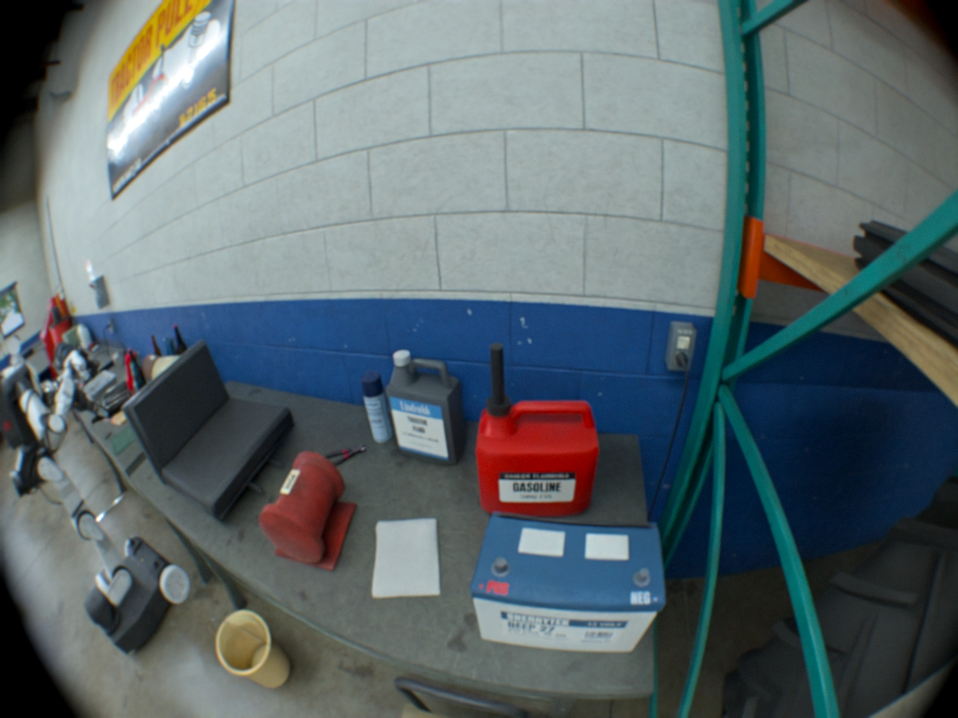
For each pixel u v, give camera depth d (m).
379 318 1.127
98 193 1.236
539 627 0.504
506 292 1.008
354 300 1.119
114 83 0.825
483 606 0.501
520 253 0.954
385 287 1.077
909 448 0.827
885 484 0.936
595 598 0.451
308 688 0.942
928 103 0.312
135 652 0.683
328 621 0.571
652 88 0.691
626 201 0.836
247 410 1.047
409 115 0.843
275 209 1.036
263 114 0.888
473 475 0.970
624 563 0.498
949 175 0.367
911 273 0.225
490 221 0.933
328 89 0.832
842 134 0.547
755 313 0.860
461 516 0.848
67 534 0.977
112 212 1.264
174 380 0.875
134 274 1.418
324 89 0.833
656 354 0.986
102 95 0.872
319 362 1.264
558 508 0.820
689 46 0.608
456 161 0.880
